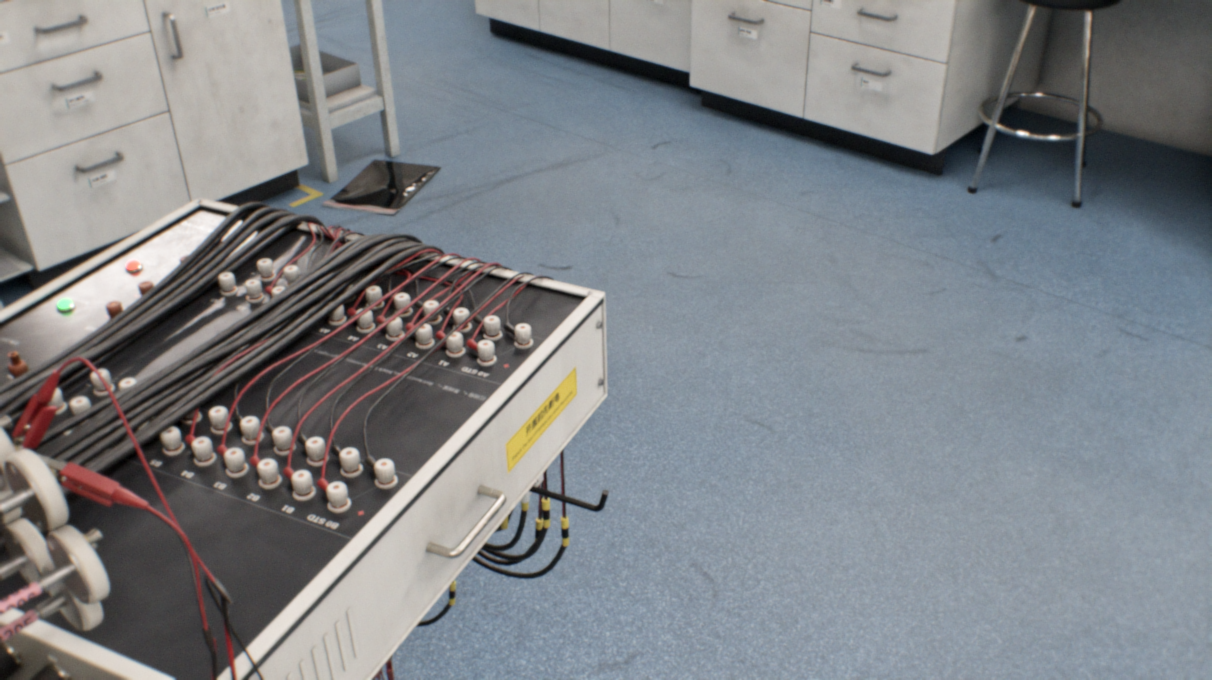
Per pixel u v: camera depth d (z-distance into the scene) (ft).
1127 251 10.258
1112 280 9.845
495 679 6.377
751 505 7.536
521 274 3.391
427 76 14.149
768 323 9.364
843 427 8.209
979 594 6.850
